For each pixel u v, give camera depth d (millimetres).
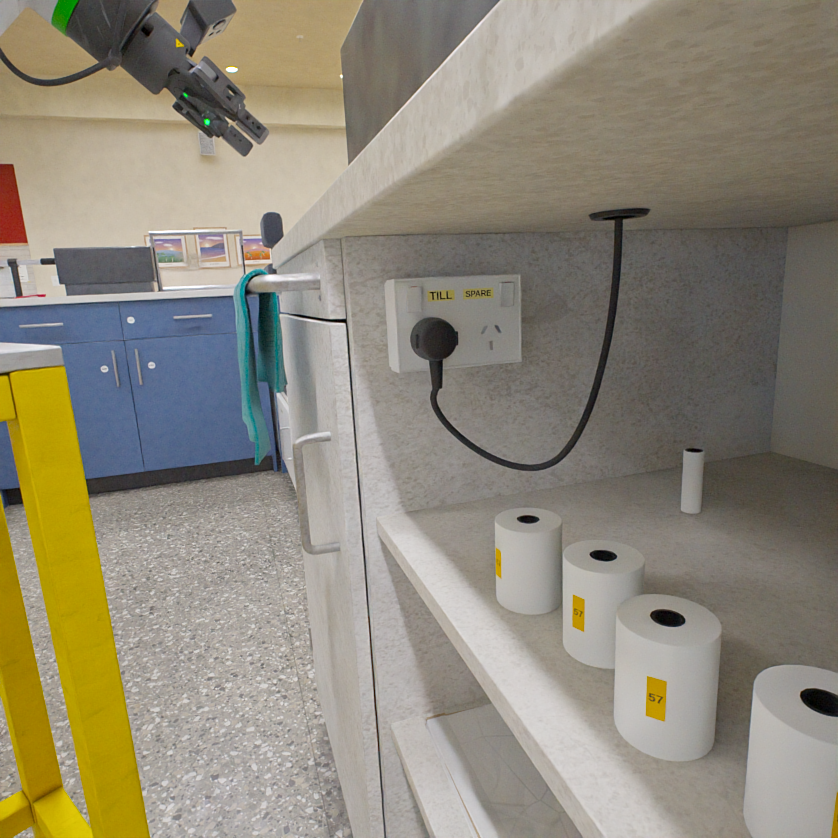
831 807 194
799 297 644
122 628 1564
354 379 532
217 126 776
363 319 520
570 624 330
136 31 658
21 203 6708
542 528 371
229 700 1259
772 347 672
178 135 7062
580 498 579
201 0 686
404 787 630
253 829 948
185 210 7239
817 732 195
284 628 1524
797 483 589
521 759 540
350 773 758
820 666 314
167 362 2656
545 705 295
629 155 241
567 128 194
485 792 506
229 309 2695
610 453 630
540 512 397
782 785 204
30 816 771
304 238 590
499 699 311
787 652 327
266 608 1628
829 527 484
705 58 139
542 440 601
